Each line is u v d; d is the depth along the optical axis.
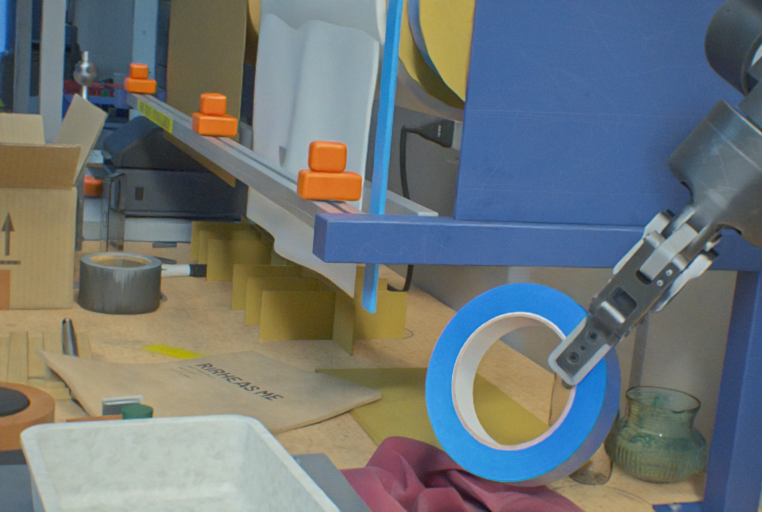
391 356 1.377
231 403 1.142
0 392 0.957
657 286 0.607
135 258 1.519
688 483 1.055
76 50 4.897
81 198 1.780
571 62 0.835
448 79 0.828
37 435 0.621
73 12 7.216
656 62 0.858
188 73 1.648
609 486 1.030
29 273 1.425
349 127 0.985
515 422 1.155
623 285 0.617
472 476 0.960
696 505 0.992
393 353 1.391
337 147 0.864
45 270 1.431
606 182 0.865
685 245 0.613
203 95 1.261
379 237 0.799
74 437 0.632
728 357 0.949
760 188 0.610
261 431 0.650
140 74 1.784
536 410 1.225
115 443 0.642
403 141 1.520
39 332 1.341
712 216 0.618
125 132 2.083
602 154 0.859
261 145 1.262
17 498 0.642
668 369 1.155
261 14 1.272
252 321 1.461
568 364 0.657
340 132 1.011
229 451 0.669
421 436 1.089
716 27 0.677
